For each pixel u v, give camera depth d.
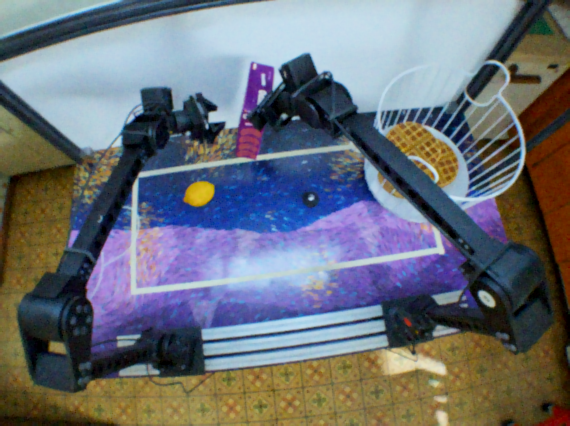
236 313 0.921
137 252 0.977
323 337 0.870
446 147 0.948
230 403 1.485
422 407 1.464
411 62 0.886
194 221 1.006
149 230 0.999
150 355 0.630
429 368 1.522
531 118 1.591
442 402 1.467
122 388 1.499
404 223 0.998
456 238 0.408
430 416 1.448
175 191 1.038
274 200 1.025
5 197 1.771
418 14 0.711
